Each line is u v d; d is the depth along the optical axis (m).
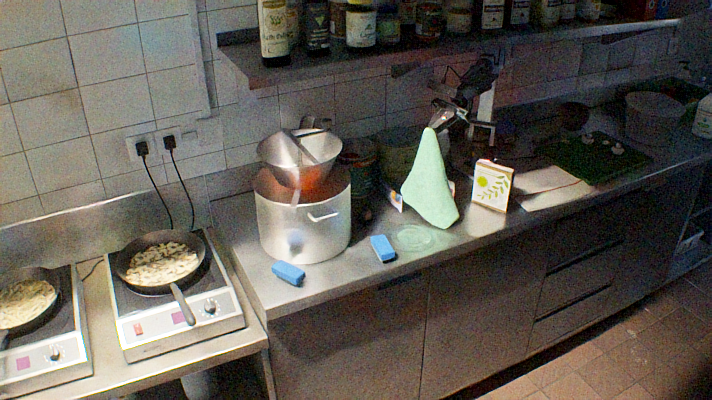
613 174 1.939
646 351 2.376
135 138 1.630
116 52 1.493
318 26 1.446
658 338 2.439
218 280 1.500
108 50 1.479
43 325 1.334
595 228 1.992
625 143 2.203
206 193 1.828
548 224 1.832
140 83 1.569
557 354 2.398
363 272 1.525
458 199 1.842
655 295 2.700
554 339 2.265
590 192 1.855
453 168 2.025
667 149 2.158
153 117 1.636
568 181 1.925
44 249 1.644
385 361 1.774
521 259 1.854
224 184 1.844
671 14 2.373
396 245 1.626
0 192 1.508
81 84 1.486
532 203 1.797
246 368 1.787
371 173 1.832
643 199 2.071
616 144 2.058
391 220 1.741
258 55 1.525
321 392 1.703
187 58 1.600
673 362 2.304
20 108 1.431
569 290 2.117
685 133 2.297
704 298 2.655
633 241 2.192
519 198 1.812
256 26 1.650
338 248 1.581
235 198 1.865
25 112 1.444
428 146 1.619
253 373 1.769
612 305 2.382
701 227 2.837
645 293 2.507
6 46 1.337
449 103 1.606
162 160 1.715
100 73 1.498
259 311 1.483
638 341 2.435
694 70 2.824
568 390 2.218
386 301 1.633
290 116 1.854
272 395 1.606
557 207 1.791
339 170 1.603
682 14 2.319
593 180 1.894
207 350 1.409
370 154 1.908
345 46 1.582
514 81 2.244
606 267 2.179
